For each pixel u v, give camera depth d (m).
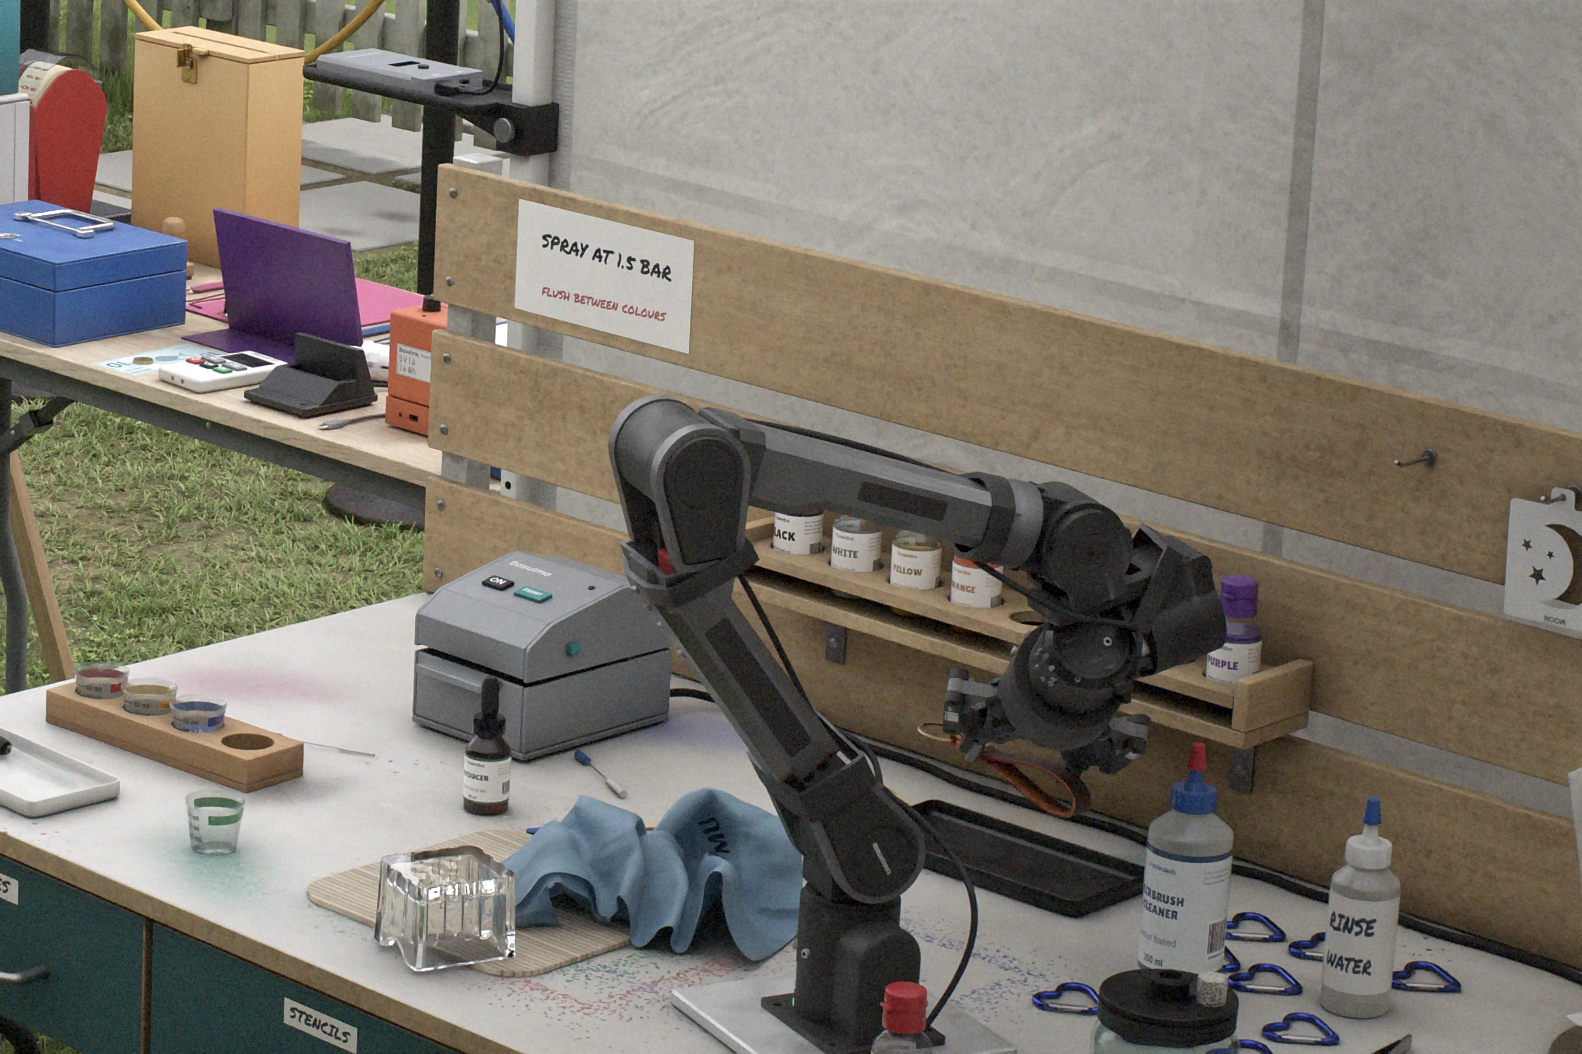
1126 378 3.264
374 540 6.668
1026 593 2.849
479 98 4.002
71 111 5.219
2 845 3.243
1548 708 3.031
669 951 3.046
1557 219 3.226
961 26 3.609
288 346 4.740
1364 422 3.115
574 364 3.974
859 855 2.839
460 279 3.758
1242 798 3.230
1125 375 3.264
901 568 3.367
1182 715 3.165
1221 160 3.439
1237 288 3.442
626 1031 2.908
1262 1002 2.976
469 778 3.299
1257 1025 2.937
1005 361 3.344
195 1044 3.117
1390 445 3.102
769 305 3.510
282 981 3.041
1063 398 3.308
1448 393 3.311
